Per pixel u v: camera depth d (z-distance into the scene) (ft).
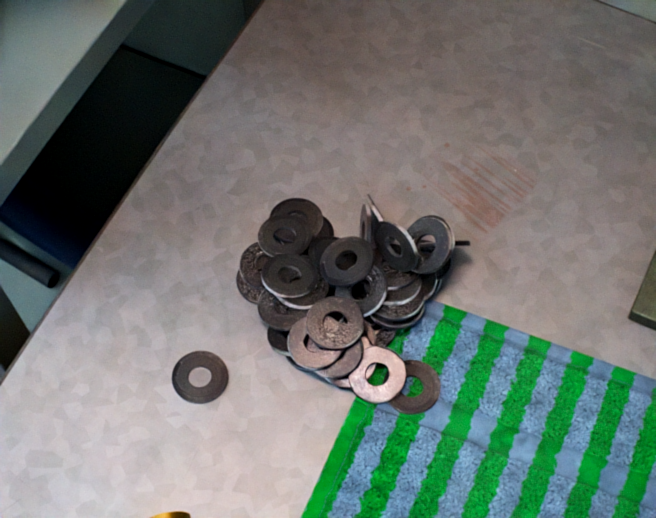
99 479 2.165
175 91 3.907
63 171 3.769
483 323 2.276
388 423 2.183
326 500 2.116
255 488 2.146
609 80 2.569
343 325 2.228
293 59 2.629
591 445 2.144
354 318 2.213
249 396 2.237
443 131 2.516
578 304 2.302
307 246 2.344
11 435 2.214
